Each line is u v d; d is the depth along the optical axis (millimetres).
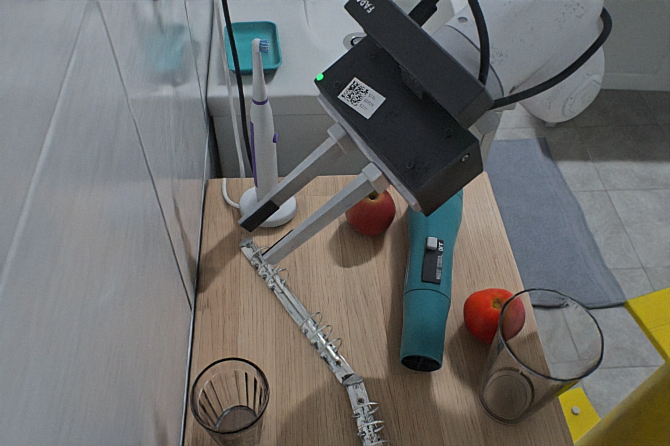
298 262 727
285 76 871
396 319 683
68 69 319
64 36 310
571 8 427
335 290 704
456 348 663
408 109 436
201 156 789
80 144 328
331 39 1155
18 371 246
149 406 464
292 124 894
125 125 421
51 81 290
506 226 1791
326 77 465
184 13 694
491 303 637
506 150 1993
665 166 1987
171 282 565
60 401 289
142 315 451
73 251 312
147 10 503
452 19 449
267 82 860
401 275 721
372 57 456
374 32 405
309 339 637
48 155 284
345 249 742
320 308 688
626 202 1880
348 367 641
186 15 709
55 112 297
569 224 1804
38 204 270
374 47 460
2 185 237
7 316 238
